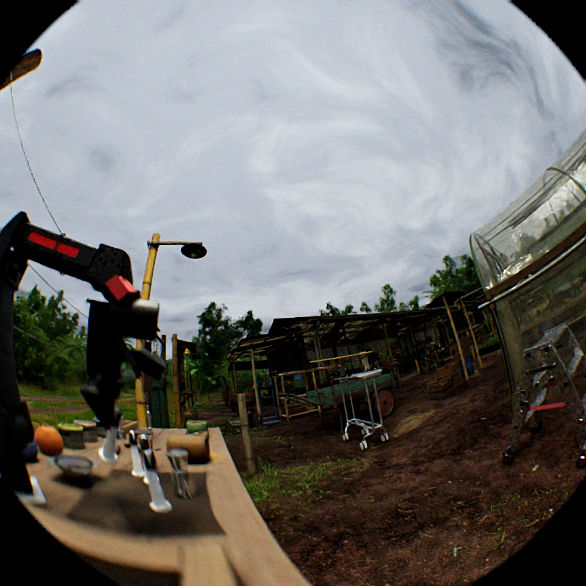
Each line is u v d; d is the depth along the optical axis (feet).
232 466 1.275
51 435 0.580
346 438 7.561
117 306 0.754
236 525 0.508
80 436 0.927
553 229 6.047
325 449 6.996
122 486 0.604
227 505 0.684
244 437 5.818
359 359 33.123
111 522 0.251
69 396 17.770
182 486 0.738
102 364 0.663
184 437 1.390
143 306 0.842
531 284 3.944
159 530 0.344
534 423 2.015
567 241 2.522
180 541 0.316
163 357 10.152
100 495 0.405
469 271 97.494
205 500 0.708
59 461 0.404
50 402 9.854
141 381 4.239
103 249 0.815
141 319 0.809
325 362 30.621
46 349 18.222
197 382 60.092
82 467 0.516
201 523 0.483
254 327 75.781
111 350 0.716
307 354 30.174
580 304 2.382
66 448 0.722
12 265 0.439
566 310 2.915
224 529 0.466
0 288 0.334
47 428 0.613
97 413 0.596
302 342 25.078
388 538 1.459
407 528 1.550
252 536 0.434
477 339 33.995
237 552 0.320
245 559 0.284
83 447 0.896
